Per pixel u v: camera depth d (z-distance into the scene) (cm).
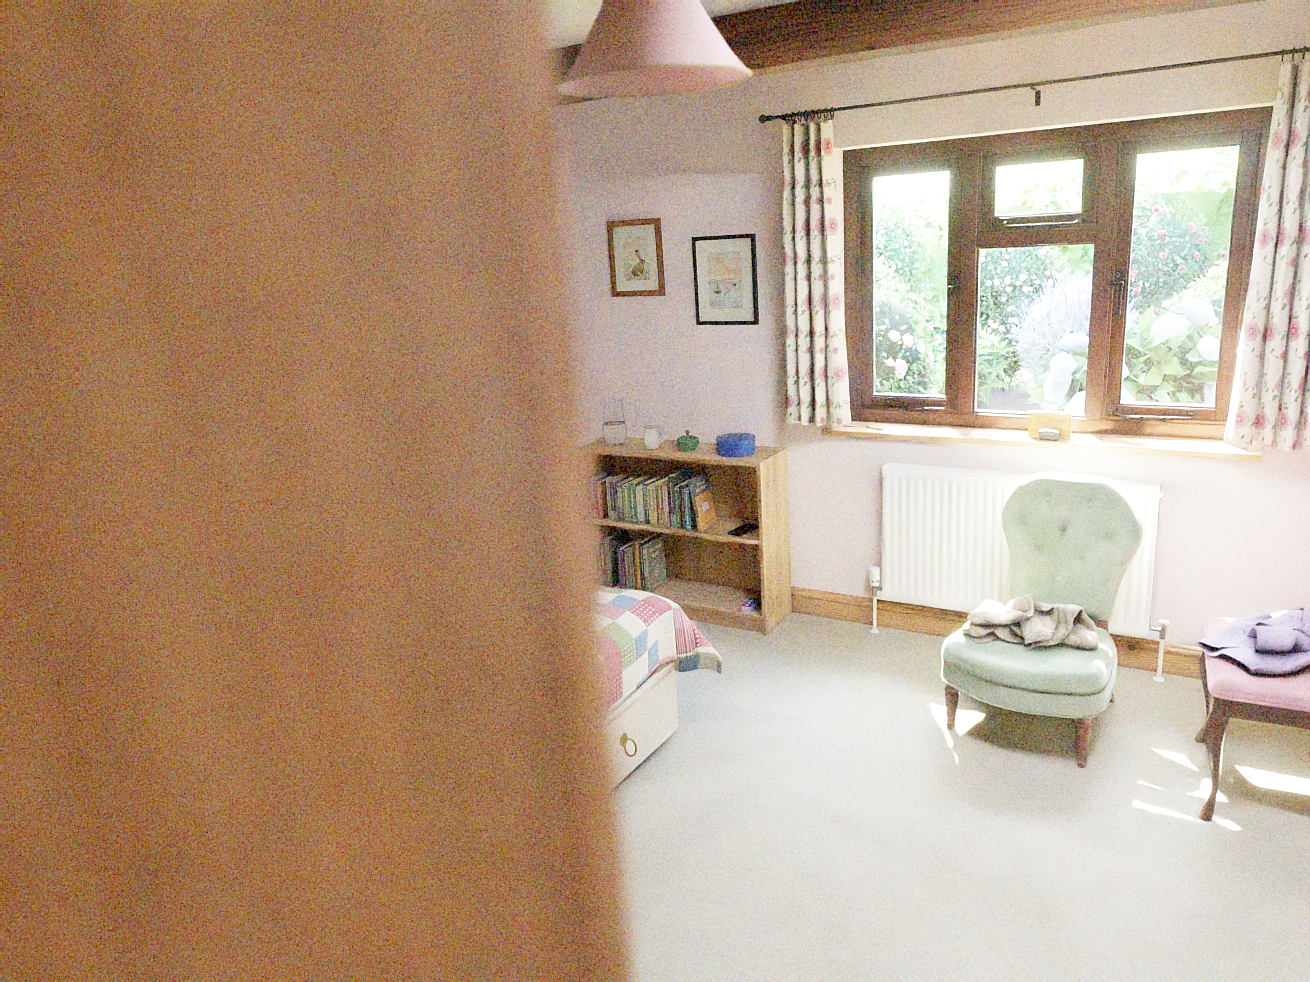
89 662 13.1
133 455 13.4
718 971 230.5
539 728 22.1
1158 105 312.9
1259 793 283.5
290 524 15.7
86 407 12.8
